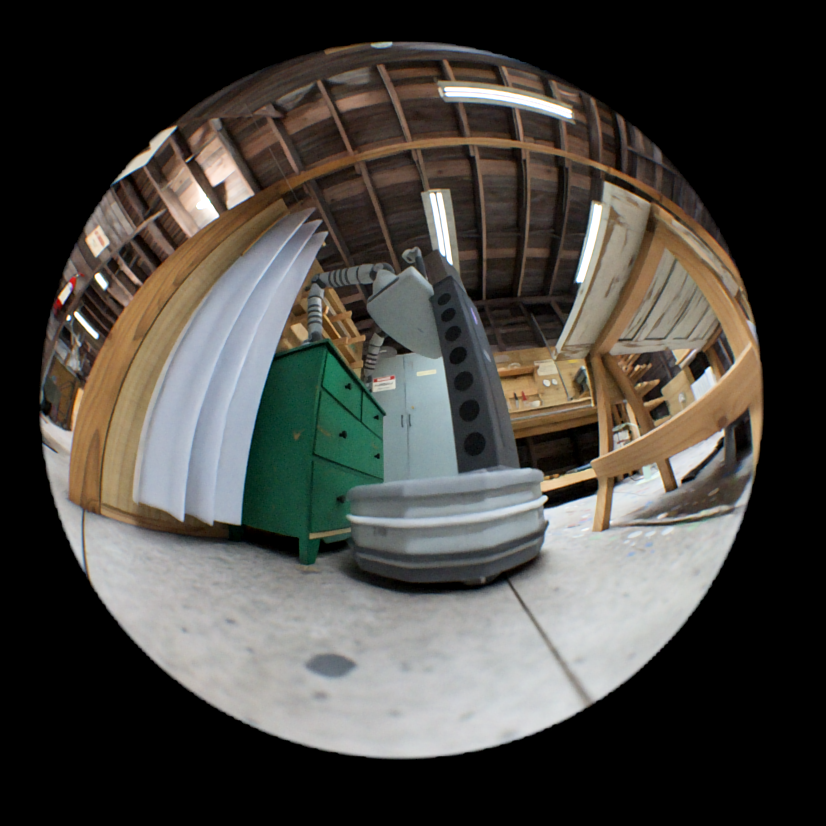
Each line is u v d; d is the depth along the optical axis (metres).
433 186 1.797
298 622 0.196
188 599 0.123
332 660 0.118
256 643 0.108
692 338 0.463
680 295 0.311
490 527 0.375
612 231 0.268
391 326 1.015
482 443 0.543
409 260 1.387
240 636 0.108
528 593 0.256
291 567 0.473
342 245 2.382
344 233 2.354
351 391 1.096
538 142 0.916
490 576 0.352
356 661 0.124
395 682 0.088
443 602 0.299
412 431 2.099
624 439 1.414
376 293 0.896
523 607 0.214
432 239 1.808
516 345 2.829
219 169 0.942
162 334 0.460
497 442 0.525
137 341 0.343
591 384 0.699
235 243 0.769
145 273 1.641
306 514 0.598
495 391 0.664
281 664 0.085
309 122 0.822
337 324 1.751
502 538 0.370
